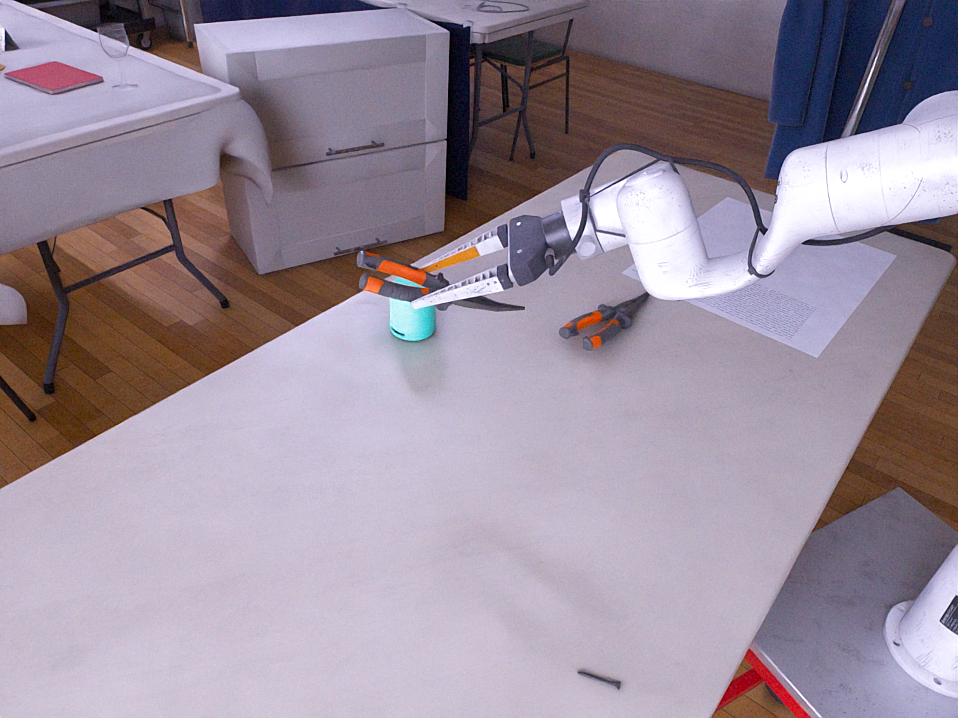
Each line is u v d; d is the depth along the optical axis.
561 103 4.227
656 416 0.996
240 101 1.948
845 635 0.896
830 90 1.565
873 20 1.503
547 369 1.064
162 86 1.905
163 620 0.717
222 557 0.778
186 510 0.825
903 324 1.212
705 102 4.386
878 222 0.634
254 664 0.686
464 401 0.998
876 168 0.607
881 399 1.056
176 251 2.179
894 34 1.374
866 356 1.134
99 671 0.673
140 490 0.844
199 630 0.710
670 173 0.732
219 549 0.786
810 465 0.937
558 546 0.814
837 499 1.892
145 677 0.671
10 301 1.552
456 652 0.707
